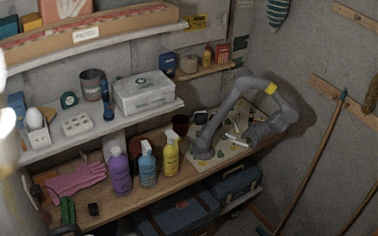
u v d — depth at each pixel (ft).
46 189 3.684
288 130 5.136
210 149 4.464
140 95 3.298
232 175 5.874
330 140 4.370
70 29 2.387
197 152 4.450
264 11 4.610
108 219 3.529
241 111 5.480
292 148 5.191
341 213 4.557
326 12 3.620
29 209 2.584
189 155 4.512
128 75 4.100
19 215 1.973
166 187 4.003
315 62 4.134
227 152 4.614
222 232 6.488
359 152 3.928
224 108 3.871
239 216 6.861
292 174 5.400
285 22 4.333
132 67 4.013
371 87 3.248
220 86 5.419
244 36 5.015
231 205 5.939
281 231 6.247
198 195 5.429
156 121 4.966
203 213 5.125
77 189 3.776
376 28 3.009
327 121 4.311
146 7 2.902
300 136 4.926
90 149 4.434
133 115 3.391
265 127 3.931
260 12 4.695
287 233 6.076
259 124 4.087
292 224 5.836
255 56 5.210
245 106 5.615
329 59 3.893
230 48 4.994
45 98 3.472
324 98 4.221
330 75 3.979
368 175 3.876
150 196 3.861
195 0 3.631
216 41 4.711
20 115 2.977
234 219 6.787
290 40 4.392
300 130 4.882
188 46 4.437
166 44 3.915
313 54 4.111
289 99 4.871
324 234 5.062
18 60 2.158
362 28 3.230
